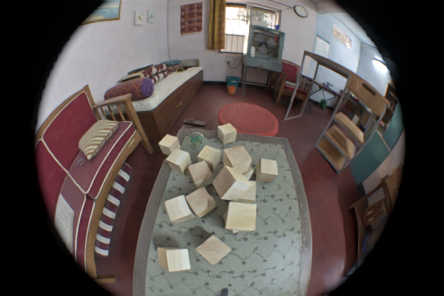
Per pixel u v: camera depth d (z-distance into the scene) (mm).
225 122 602
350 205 468
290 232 212
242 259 175
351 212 441
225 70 2016
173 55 1775
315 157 950
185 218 225
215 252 157
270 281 115
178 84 1108
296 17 807
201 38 1521
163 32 1253
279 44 1112
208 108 1504
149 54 1217
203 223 244
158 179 323
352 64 907
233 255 185
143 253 156
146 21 728
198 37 1503
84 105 422
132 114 628
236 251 192
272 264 154
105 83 673
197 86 1836
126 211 548
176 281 117
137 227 490
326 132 858
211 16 1072
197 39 1536
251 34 1085
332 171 811
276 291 82
